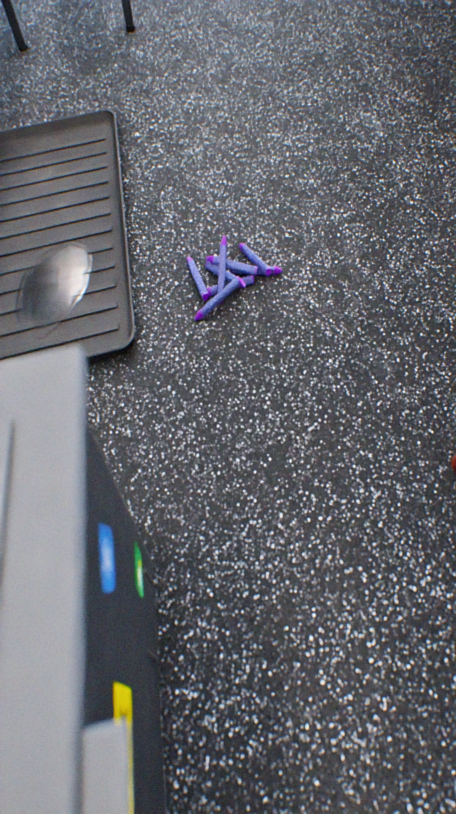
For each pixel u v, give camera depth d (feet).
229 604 2.055
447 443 2.359
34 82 3.952
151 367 2.625
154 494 2.292
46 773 0.756
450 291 2.794
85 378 1.124
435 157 3.343
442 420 2.417
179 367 2.618
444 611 2.012
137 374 2.607
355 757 1.794
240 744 1.825
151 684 1.737
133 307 2.823
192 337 2.708
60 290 2.858
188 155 3.448
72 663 0.829
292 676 1.922
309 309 2.770
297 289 2.841
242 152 3.442
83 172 3.365
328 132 3.513
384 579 2.079
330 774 1.773
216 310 2.790
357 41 4.064
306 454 2.358
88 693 0.973
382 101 3.663
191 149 3.478
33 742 0.775
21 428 1.039
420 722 1.837
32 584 0.888
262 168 3.354
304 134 3.512
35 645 0.841
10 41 4.266
